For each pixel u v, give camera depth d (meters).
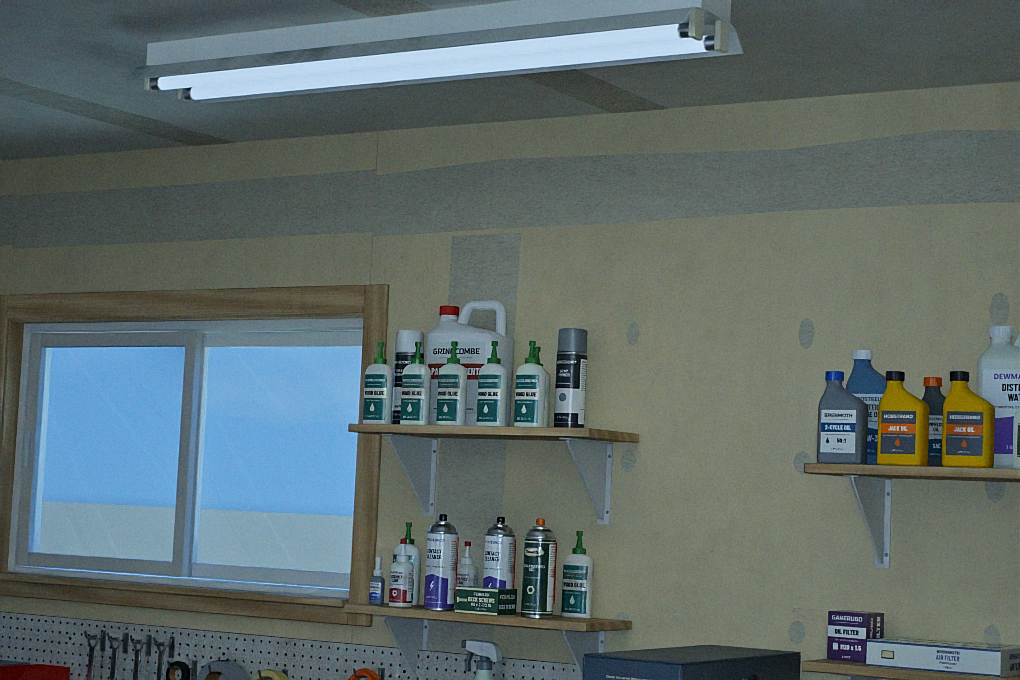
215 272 4.952
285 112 4.550
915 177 3.996
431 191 4.626
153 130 4.842
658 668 3.579
